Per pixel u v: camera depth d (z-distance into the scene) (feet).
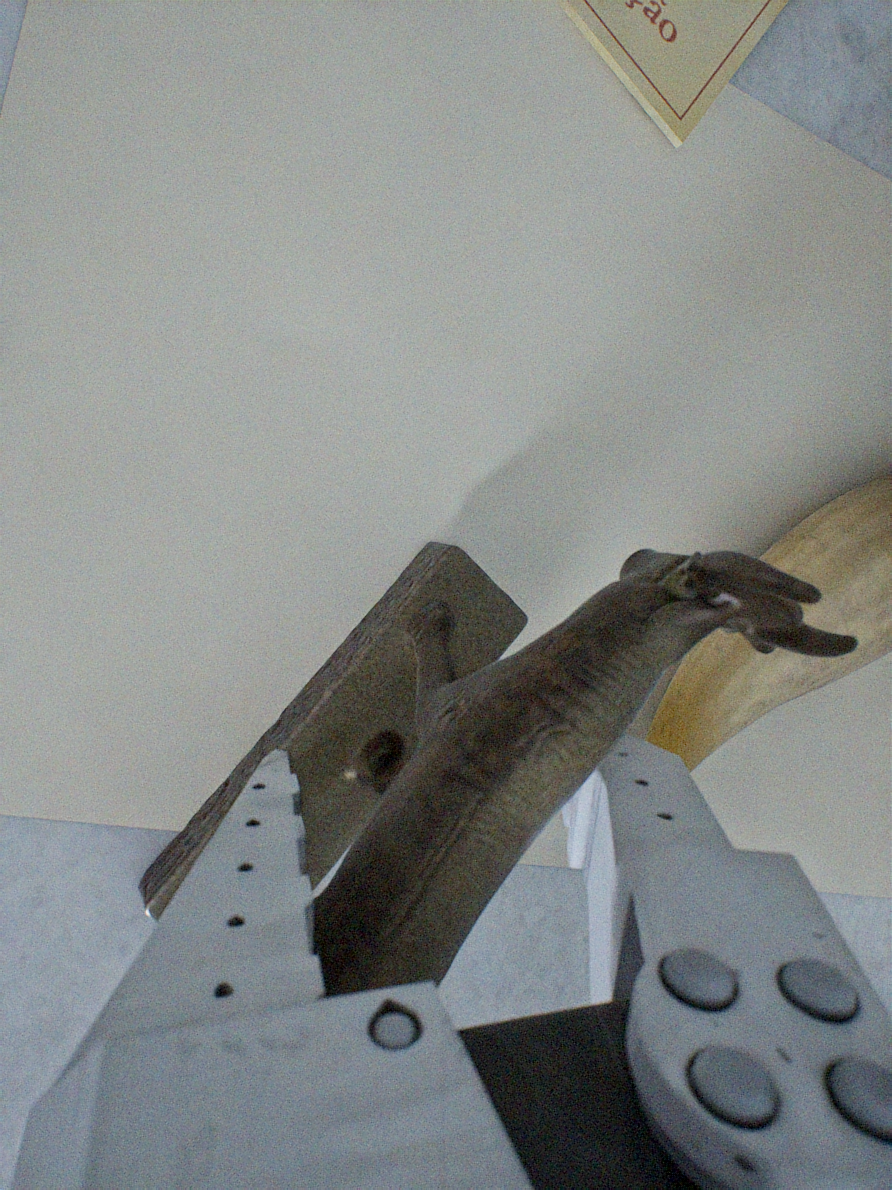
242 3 0.535
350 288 0.575
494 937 0.660
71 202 0.504
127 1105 0.184
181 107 0.525
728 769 0.740
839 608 0.643
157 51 0.517
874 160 0.762
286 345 0.561
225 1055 0.198
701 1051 0.195
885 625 0.667
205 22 0.527
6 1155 0.529
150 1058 0.196
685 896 0.249
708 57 0.666
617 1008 0.236
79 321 0.510
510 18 0.608
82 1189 0.166
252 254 0.548
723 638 0.644
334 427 0.578
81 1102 0.188
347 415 0.581
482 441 0.623
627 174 0.657
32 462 0.505
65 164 0.501
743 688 0.634
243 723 0.567
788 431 0.741
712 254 0.694
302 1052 0.200
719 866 0.265
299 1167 0.173
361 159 0.572
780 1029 0.202
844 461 0.770
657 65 0.648
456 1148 0.179
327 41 0.557
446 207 0.599
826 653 0.323
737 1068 0.185
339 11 0.559
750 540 0.732
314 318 0.567
